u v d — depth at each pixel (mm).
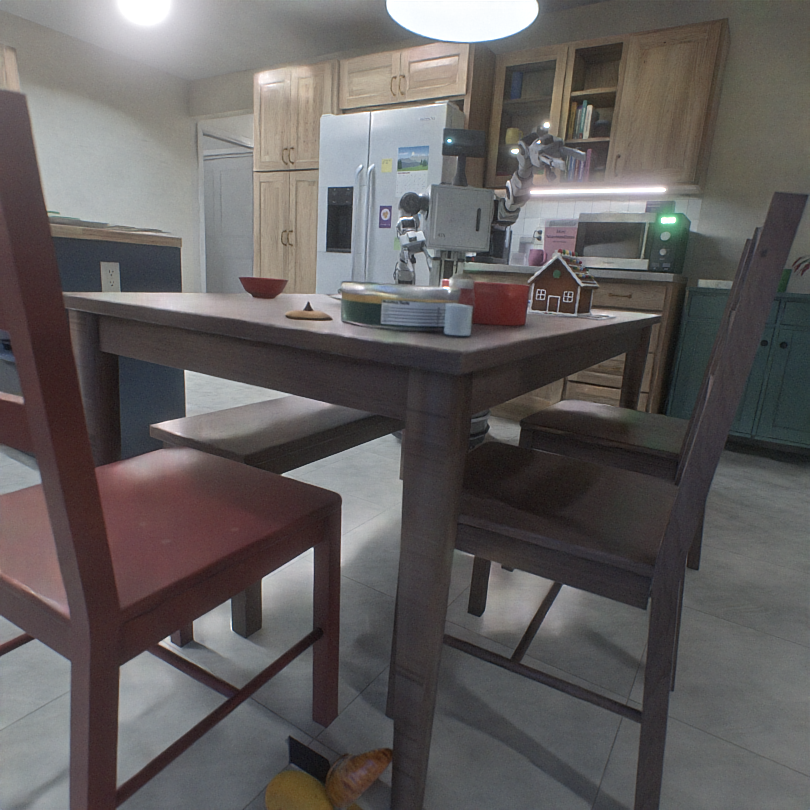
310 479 2202
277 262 4038
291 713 1046
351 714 1053
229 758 942
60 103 4254
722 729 1077
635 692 1160
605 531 866
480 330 874
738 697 1166
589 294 1477
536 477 1085
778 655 1312
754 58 2865
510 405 3260
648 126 2888
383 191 3273
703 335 2837
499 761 972
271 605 1372
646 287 2743
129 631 617
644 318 1592
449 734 1022
